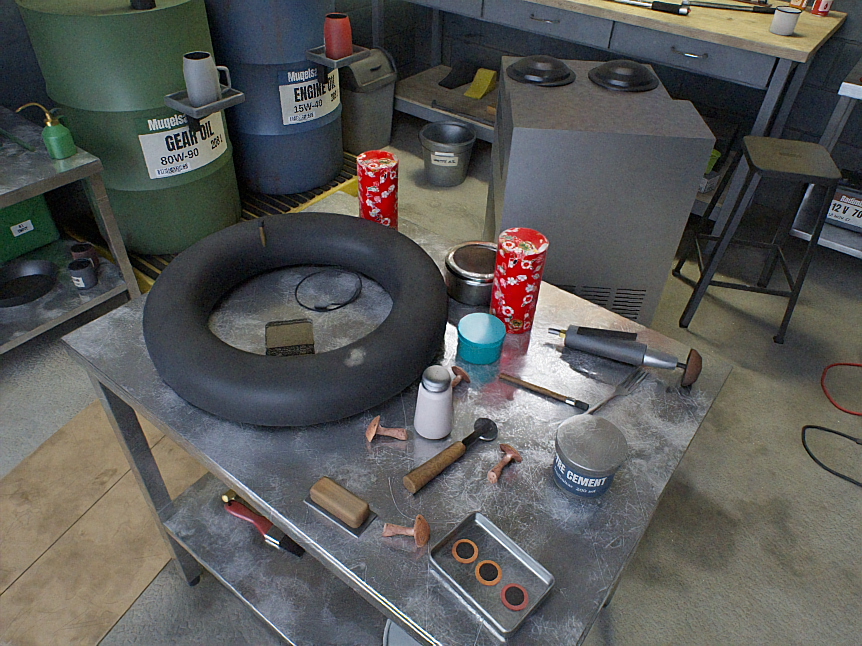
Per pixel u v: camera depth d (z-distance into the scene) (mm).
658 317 2436
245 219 2674
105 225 2063
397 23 3721
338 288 1151
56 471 1791
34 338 2212
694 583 1616
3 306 2081
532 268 984
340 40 2365
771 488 1849
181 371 871
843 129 2765
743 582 1623
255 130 2612
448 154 3005
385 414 926
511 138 1670
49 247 2360
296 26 2395
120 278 2228
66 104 2059
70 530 1654
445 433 888
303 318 1075
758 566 1658
